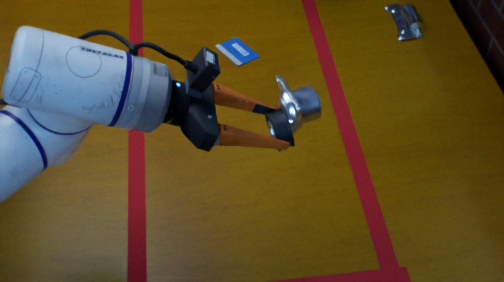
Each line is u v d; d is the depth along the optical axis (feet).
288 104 3.152
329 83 4.833
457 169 4.236
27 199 4.090
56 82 2.735
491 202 4.046
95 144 4.417
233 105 3.287
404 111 4.619
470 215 3.977
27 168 2.988
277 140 3.167
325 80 4.857
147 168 4.263
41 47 2.720
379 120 4.558
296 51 5.100
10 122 2.973
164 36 5.247
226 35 5.250
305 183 4.164
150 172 4.238
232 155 4.337
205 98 3.095
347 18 5.398
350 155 4.328
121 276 3.696
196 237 3.879
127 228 3.928
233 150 4.369
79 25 5.359
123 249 3.823
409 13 5.313
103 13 5.474
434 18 5.389
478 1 6.078
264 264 3.744
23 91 2.721
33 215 4.002
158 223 3.953
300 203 4.051
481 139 4.422
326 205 4.039
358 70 4.935
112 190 4.135
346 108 4.644
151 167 4.268
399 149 4.364
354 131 4.484
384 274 3.691
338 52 5.088
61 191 4.133
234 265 3.741
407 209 4.012
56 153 3.107
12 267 3.743
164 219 3.973
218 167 4.264
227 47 5.123
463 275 3.684
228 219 3.970
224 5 5.542
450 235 3.875
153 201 4.071
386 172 4.223
